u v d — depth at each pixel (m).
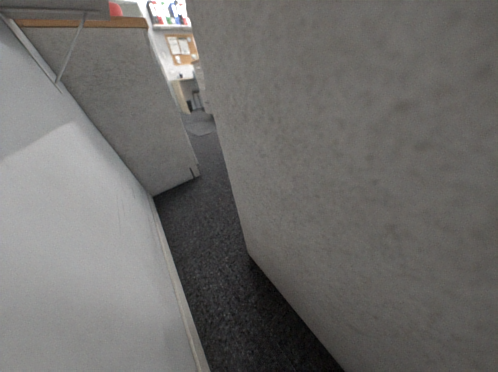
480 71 0.058
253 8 0.117
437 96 0.069
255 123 0.184
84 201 0.313
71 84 0.623
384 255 0.129
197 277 0.586
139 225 0.537
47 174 0.257
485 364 0.105
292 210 0.211
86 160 0.428
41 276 0.164
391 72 0.076
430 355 0.140
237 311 0.486
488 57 0.055
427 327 0.129
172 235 0.765
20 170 0.212
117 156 0.805
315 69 0.104
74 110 0.567
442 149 0.075
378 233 0.124
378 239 0.127
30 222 0.185
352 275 0.175
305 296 0.334
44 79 0.464
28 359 0.121
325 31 0.089
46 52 0.553
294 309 0.467
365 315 0.191
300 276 0.302
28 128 0.275
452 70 0.062
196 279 0.580
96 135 0.656
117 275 0.281
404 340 0.158
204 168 1.307
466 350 0.111
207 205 0.916
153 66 0.752
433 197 0.086
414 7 0.062
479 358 0.107
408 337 0.151
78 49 0.593
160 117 0.871
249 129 0.200
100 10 0.501
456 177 0.076
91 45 0.608
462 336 0.109
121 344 0.208
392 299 0.145
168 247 0.700
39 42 0.535
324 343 0.388
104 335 0.193
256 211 0.325
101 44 0.622
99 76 0.659
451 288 0.100
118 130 0.784
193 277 0.587
